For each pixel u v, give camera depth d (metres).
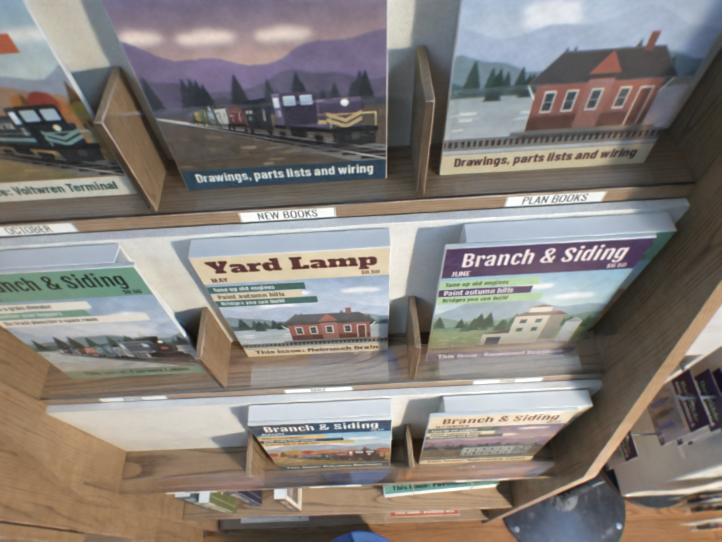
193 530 1.454
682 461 0.836
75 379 0.743
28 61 0.398
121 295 0.555
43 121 0.447
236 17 0.374
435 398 0.739
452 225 0.519
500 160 0.501
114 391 0.730
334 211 0.512
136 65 0.404
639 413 0.651
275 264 0.526
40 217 0.517
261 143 0.474
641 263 0.548
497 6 0.373
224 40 0.389
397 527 1.595
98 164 0.491
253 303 0.600
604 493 1.593
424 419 0.840
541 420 0.736
